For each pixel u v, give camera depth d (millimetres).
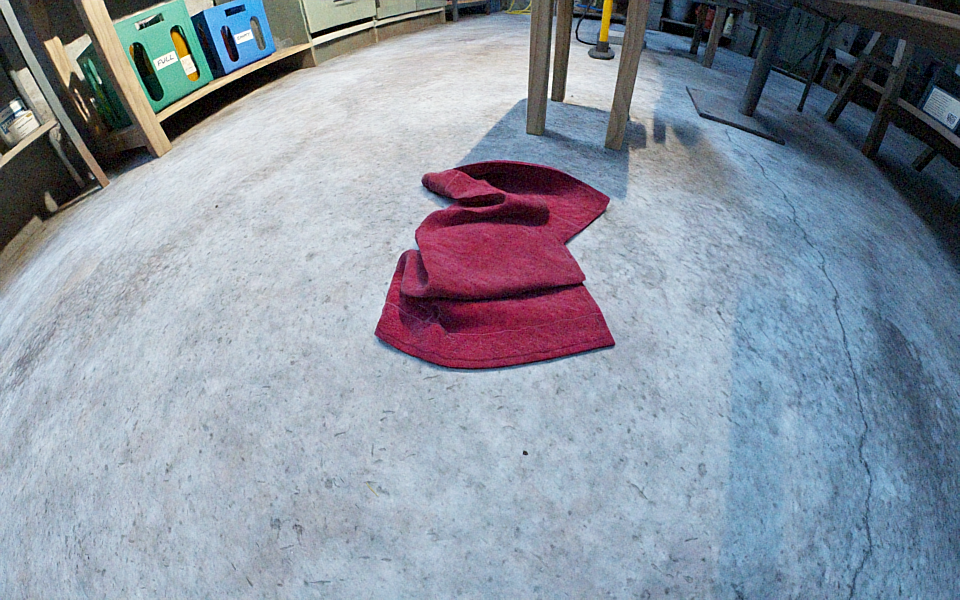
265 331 315
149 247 431
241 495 221
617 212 416
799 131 753
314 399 272
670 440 245
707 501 214
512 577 194
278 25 1035
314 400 271
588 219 400
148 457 231
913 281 359
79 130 684
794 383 266
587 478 232
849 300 329
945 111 388
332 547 204
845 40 1483
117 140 726
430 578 194
